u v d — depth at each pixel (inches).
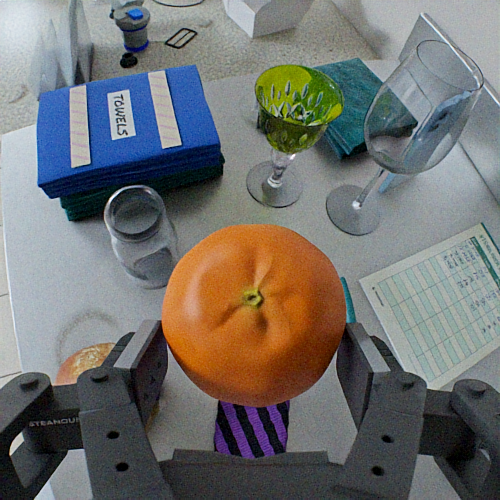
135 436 2.52
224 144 18.20
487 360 15.26
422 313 15.64
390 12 22.19
